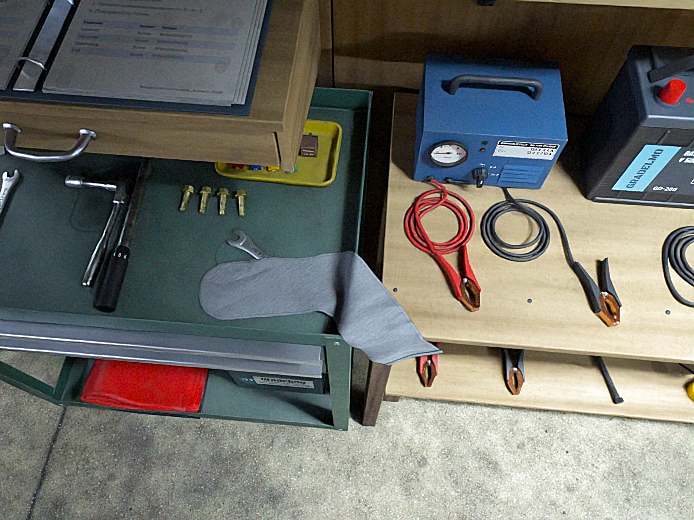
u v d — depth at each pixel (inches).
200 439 61.45
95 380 54.63
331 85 38.93
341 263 33.62
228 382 58.84
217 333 31.25
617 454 60.82
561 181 34.49
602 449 61.06
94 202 36.06
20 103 24.47
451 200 33.84
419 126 33.16
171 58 25.01
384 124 42.09
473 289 30.50
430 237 32.65
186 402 55.97
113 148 27.61
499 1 31.83
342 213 35.71
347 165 37.45
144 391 56.31
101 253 33.59
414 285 31.23
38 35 26.02
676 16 31.76
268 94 24.71
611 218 33.26
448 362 48.55
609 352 29.49
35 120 26.17
